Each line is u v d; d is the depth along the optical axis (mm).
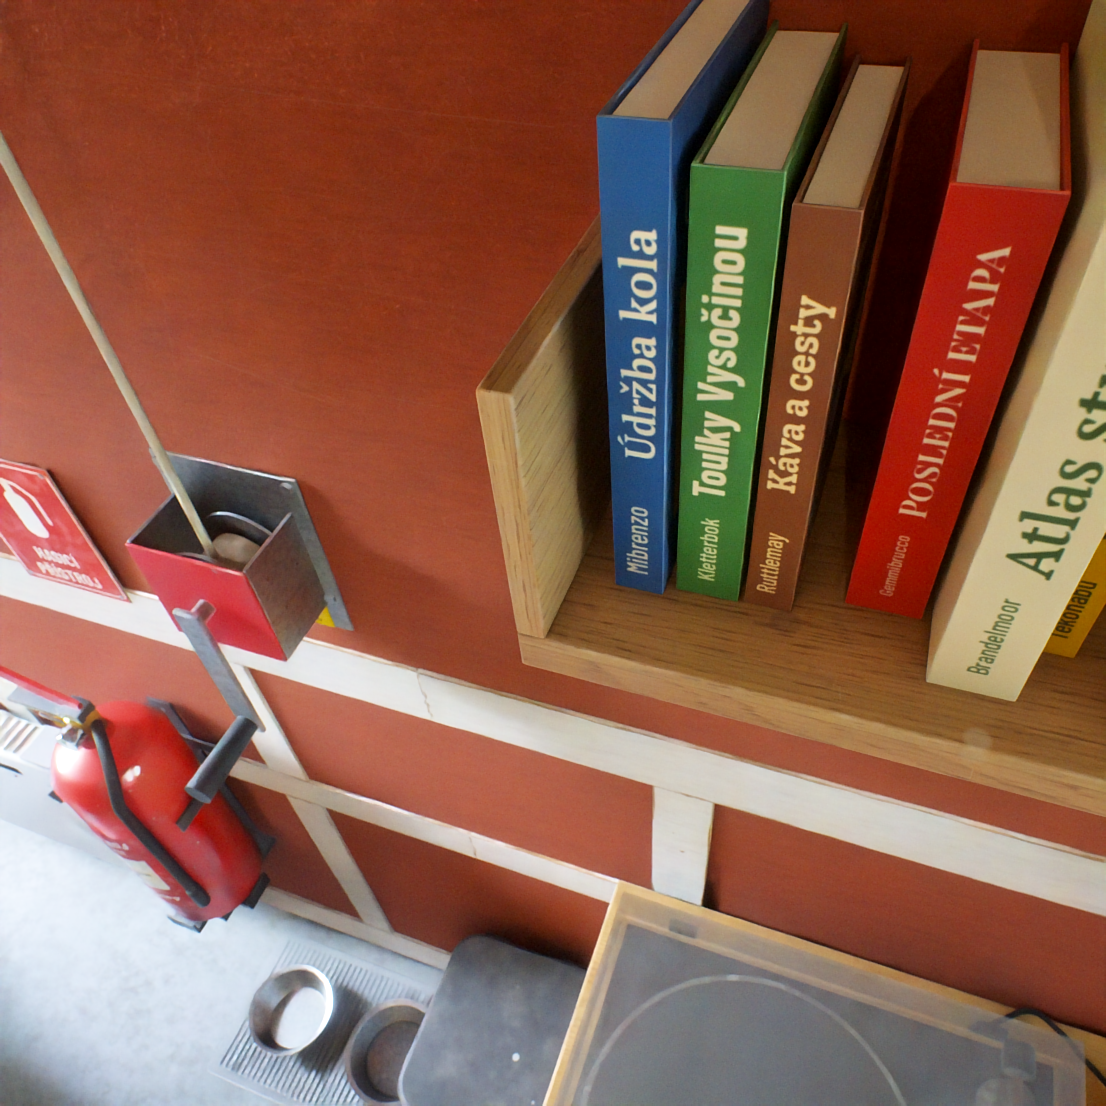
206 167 540
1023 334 323
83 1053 1616
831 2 369
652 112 281
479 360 574
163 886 1242
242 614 765
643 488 381
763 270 298
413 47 443
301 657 952
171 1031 1633
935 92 379
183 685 1138
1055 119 305
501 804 1057
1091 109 286
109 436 787
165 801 1130
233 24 468
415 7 429
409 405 626
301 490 744
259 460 735
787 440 345
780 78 333
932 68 373
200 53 487
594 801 966
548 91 435
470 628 805
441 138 473
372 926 1633
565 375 361
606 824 996
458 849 1197
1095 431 276
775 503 370
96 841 1561
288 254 566
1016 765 359
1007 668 362
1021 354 318
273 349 634
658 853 991
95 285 651
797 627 409
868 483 471
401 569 776
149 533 770
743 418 344
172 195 565
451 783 1064
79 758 1076
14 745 1359
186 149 536
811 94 321
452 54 439
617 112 282
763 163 285
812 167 296
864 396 495
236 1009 1652
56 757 1088
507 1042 1208
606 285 316
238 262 586
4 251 660
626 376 341
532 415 335
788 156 280
